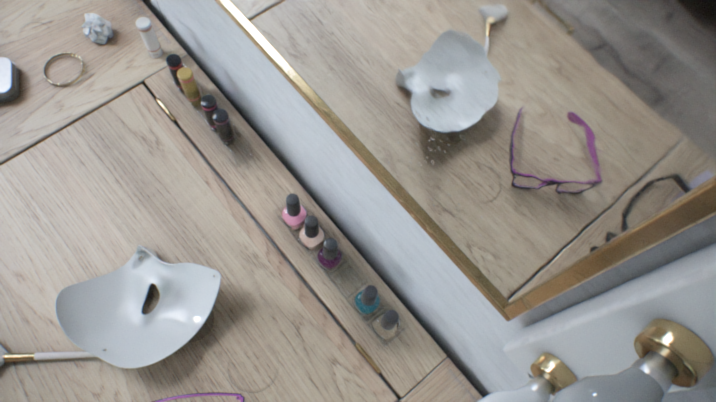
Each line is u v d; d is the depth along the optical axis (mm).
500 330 506
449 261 504
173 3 741
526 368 427
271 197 723
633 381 236
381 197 546
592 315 301
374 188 546
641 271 292
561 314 369
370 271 693
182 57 798
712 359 239
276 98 627
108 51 792
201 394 592
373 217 606
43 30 798
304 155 677
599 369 331
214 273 623
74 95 761
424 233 511
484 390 668
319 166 654
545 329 366
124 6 824
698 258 233
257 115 743
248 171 735
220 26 632
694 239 248
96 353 597
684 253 259
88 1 823
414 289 647
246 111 780
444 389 645
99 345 611
